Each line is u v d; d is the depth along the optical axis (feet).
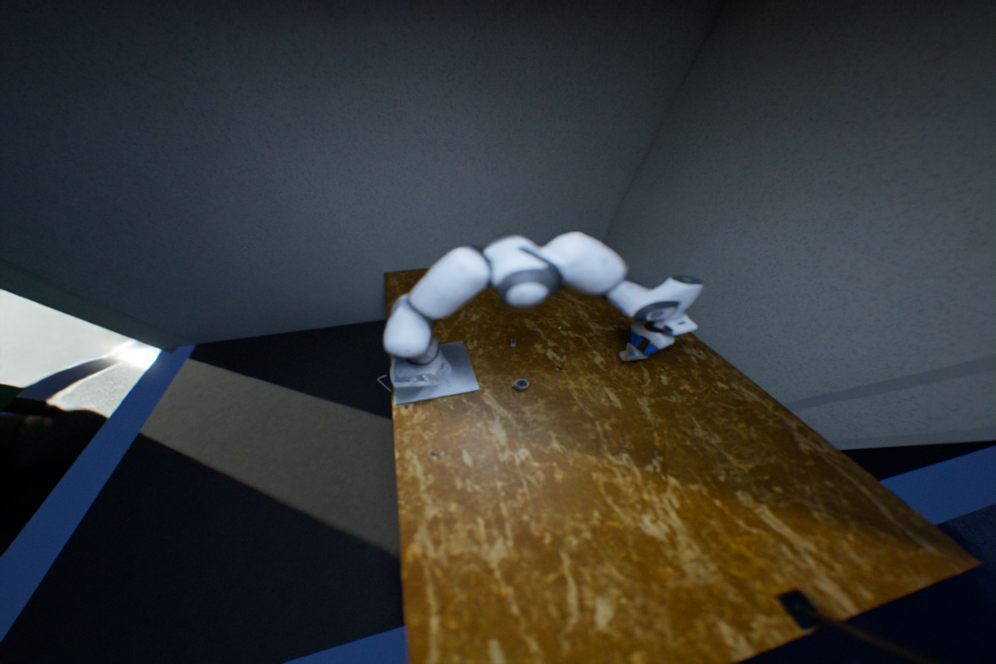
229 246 4.568
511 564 1.840
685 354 3.248
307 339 6.872
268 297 5.790
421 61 3.050
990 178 1.978
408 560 1.854
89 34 2.456
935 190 2.195
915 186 2.275
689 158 3.955
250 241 4.564
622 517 2.039
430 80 3.209
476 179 4.404
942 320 2.325
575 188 4.934
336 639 3.201
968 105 1.982
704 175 3.823
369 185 4.144
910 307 2.464
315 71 2.952
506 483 2.208
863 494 2.156
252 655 3.111
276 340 6.843
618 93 3.726
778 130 2.978
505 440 2.470
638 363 3.144
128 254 4.337
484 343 3.374
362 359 6.389
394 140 3.682
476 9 2.791
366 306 6.735
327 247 4.978
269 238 4.586
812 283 3.050
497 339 3.427
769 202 3.219
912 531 1.980
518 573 1.806
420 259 5.707
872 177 2.470
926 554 1.885
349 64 2.957
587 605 1.698
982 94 1.926
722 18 3.174
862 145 2.475
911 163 2.264
